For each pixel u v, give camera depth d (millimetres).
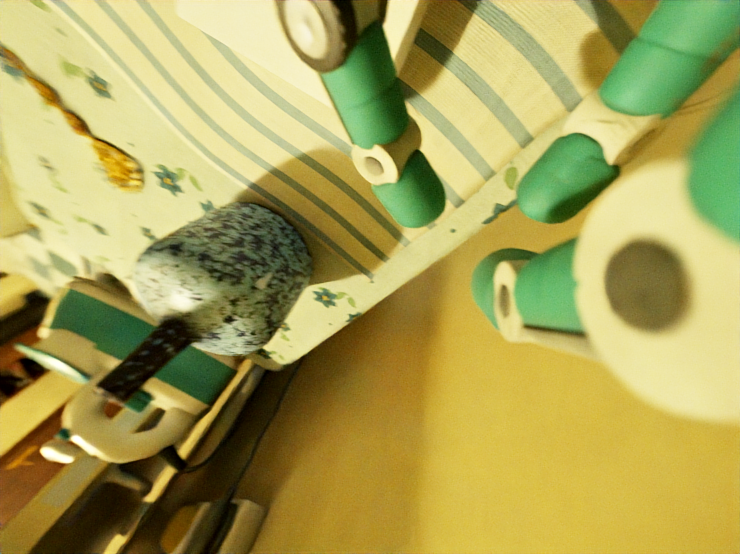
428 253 192
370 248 201
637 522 101
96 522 516
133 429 410
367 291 231
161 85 166
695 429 104
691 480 97
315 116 155
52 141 218
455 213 170
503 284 53
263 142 172
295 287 193
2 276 2574
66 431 284
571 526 114
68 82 182
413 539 162
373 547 179
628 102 61
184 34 146
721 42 50
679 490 98
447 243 184
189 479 771
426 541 155
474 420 182
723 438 98
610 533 104
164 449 322
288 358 336
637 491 106
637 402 123
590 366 148
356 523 203
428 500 170
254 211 188
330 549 206
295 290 194
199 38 146
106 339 325
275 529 280
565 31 110
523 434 152
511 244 283
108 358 318
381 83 62
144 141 196
